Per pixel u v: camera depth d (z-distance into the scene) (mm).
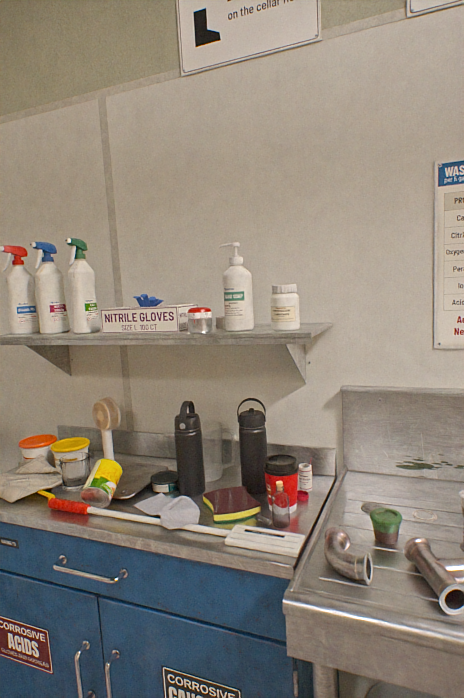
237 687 1010
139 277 1485
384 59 1128
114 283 1524
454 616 723
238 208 1324
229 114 1295
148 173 1419
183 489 1236
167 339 1187
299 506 1148
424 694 1121
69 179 1535
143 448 1558
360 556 822
